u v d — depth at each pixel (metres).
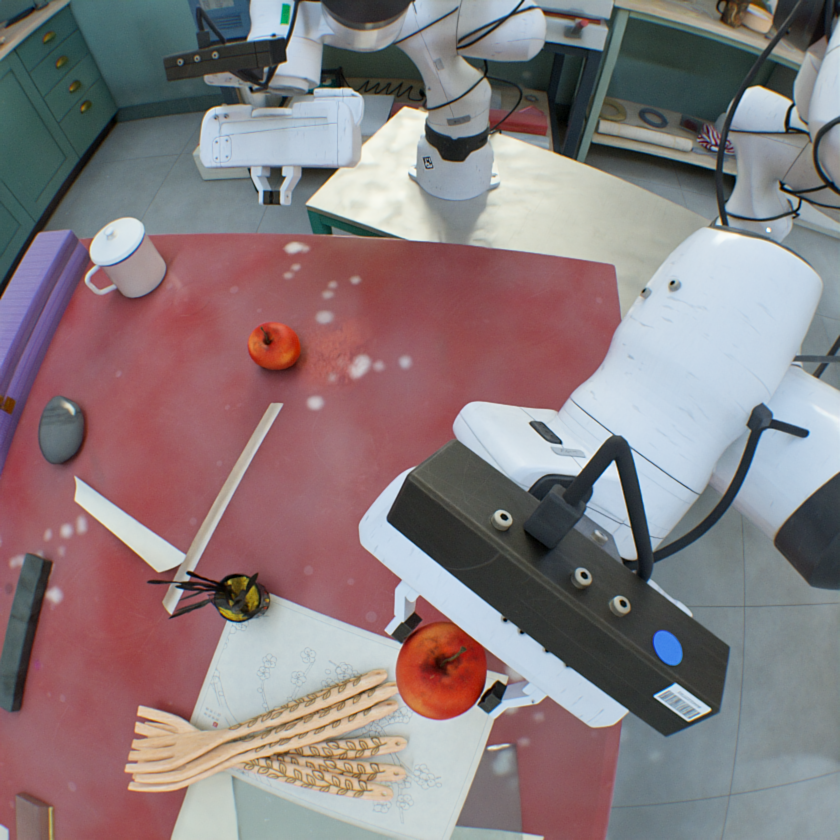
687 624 0.135
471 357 0.628
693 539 0.202
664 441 0.200
